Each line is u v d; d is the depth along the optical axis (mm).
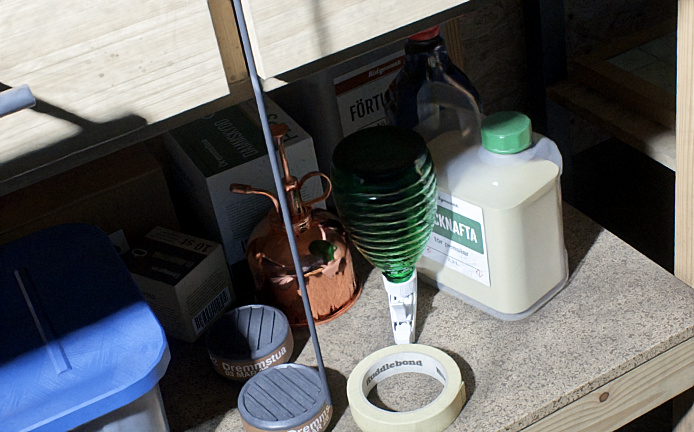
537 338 1036
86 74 609
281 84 693
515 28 1518
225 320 1068
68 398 839
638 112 1418
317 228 1084
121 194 1148
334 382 1031
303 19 659
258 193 1063
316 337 729
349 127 1215
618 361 994
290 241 684
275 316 1064
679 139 990
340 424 984
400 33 720
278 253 1072
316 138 1216
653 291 1064
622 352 1002
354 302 1119
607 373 988
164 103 640
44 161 620
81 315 929
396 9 688
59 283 973
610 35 1609
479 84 1531
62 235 1031
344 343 1074
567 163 1597
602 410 1013
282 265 1069
